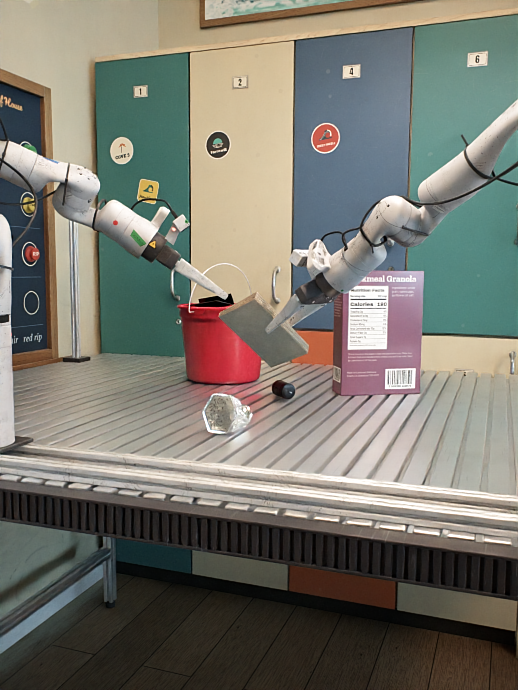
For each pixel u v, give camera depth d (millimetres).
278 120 2141
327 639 2153
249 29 2673
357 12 2526
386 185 2047
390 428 1215
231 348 1642
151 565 2472
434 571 705
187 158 2261
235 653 2071
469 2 2392
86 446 1077
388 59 2009
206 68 2206
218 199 2238
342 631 2201
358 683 1926
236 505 811
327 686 1911
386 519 759
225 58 2180
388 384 1546
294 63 2116
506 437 1156
